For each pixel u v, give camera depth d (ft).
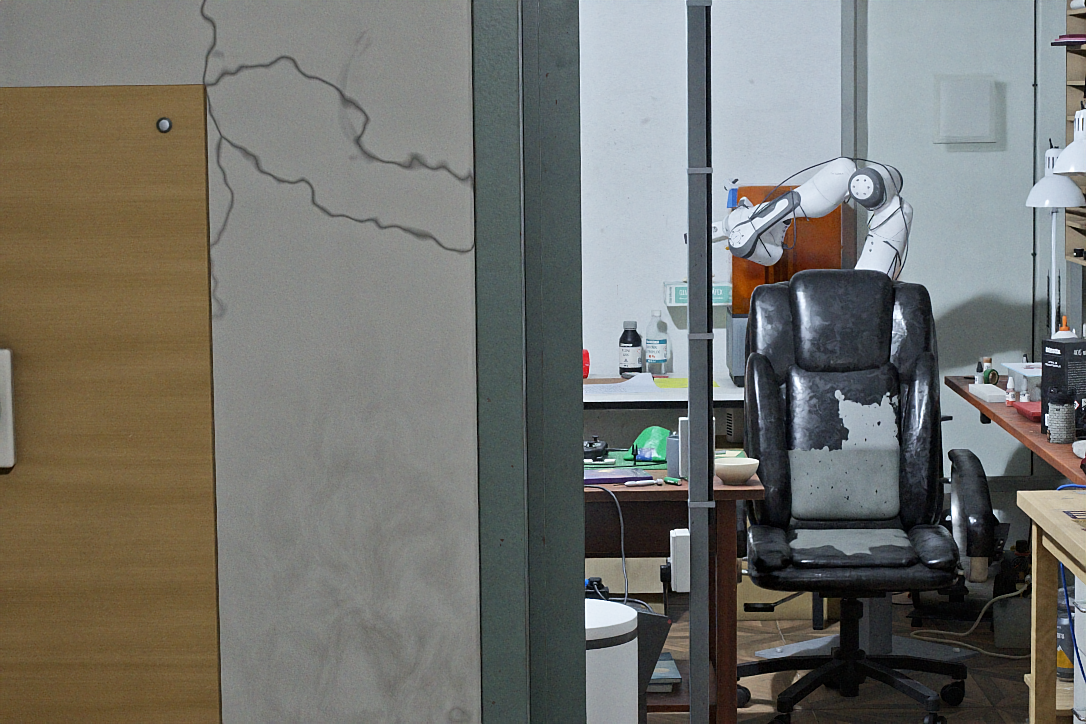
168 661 6.587
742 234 24.592
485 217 6.526
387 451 6.588
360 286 6.546
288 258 6.539
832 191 24.341
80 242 6.479
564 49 7.342
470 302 6.551
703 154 18.184
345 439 6.586
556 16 7.330
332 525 6.609
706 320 18.305
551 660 7.516
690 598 18.510
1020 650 24.980
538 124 7.110
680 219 27.676
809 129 27.571
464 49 6.485
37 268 6.486
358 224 6.530
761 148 27.594
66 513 6.549
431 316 6.553
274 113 6.502
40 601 6.573
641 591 26.060
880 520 22.993
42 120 6.448
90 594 6.570
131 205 6.469
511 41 6.481
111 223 6.473
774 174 27.622
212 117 6.504
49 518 6.551
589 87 27.537
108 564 6.562
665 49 27.492
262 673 6.649
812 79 27.517
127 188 6.464
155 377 6.512
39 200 6.468
